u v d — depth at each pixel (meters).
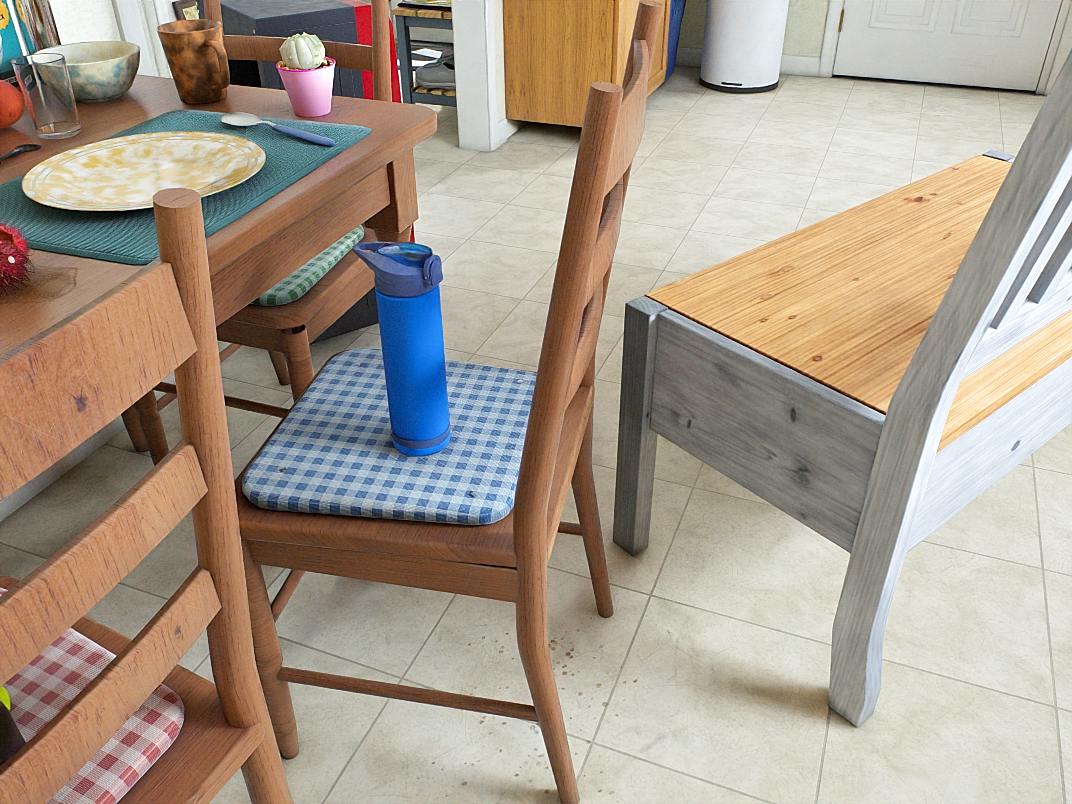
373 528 0.997
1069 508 1.684
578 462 1.302
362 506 1.001
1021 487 1.737
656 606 1.492
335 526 1.000
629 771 1.240
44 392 0.445
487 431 1.113
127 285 0.493
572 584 1.536
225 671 0.741
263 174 1.049
